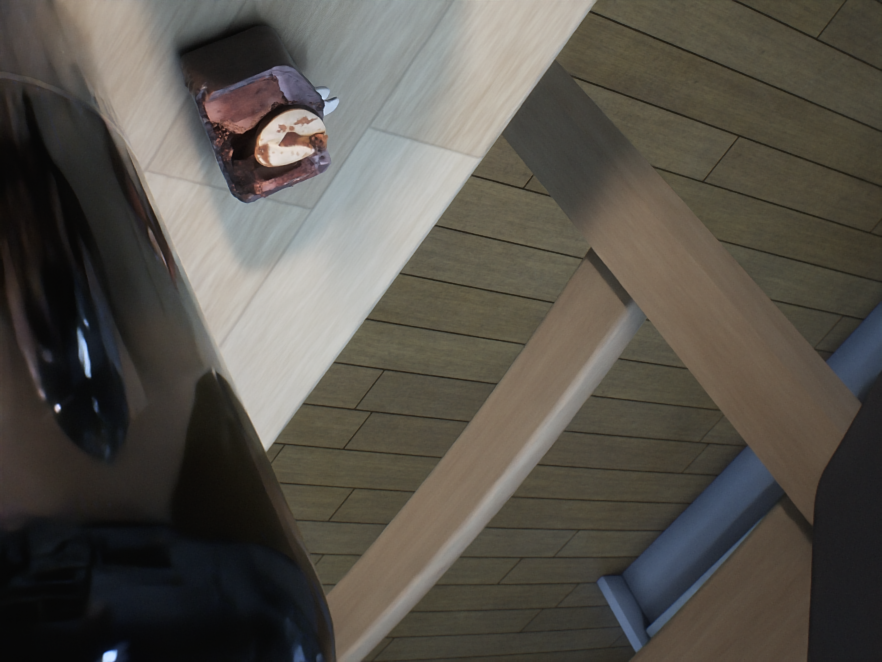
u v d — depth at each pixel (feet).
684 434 6.186
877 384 0.207
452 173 0.952
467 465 1.869
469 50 0.883
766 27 4.539
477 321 4.963
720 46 4.507
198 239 0.898
